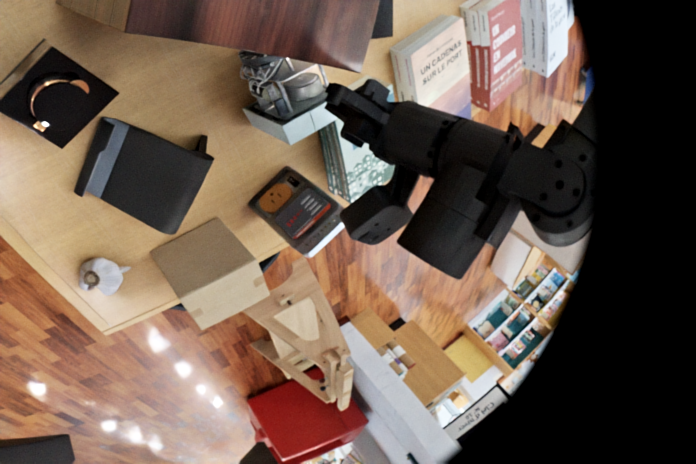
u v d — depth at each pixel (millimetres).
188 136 519
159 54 463
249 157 554
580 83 2204
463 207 205
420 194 1995
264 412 2477
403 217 281
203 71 483
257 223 616
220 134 527
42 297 1696
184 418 2662
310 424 2228
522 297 3749
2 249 1541
